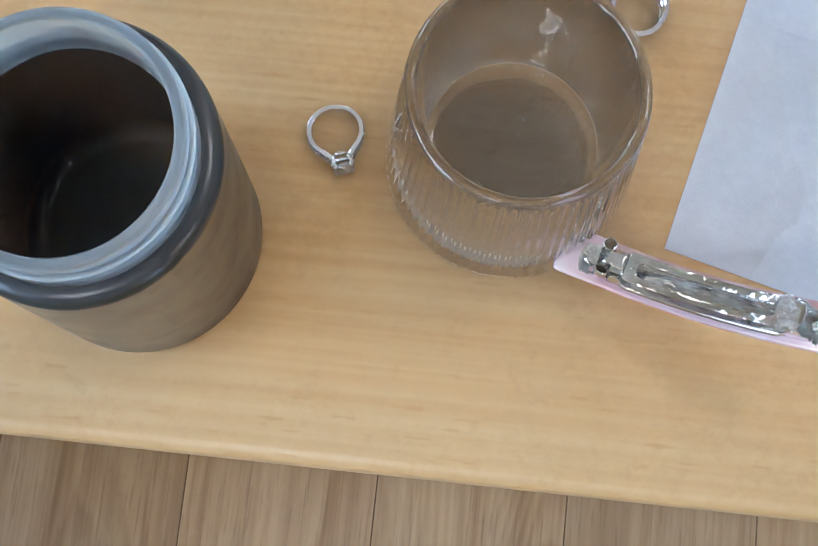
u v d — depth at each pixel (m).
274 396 0.393
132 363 0.394
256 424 0.391
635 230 0.404
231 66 0.414
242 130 0.409
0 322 0.396
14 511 1.109
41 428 0.391
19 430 0.391
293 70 0.414
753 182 0.408
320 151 0.403
